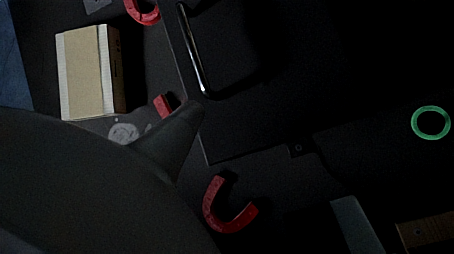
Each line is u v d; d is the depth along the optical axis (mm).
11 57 1623
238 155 320
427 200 370
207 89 295
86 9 498
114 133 477
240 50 325
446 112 353
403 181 377
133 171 82
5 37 1639
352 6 402
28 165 68
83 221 64
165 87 460
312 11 310
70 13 509
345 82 298
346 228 66
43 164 70
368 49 394
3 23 1648
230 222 416
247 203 421
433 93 374
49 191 65
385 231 378
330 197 396
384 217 380
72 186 68
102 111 448
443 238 353
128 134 471
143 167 88
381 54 390
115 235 66
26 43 527
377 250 60
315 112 303
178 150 174
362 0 400
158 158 153
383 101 387
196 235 82
